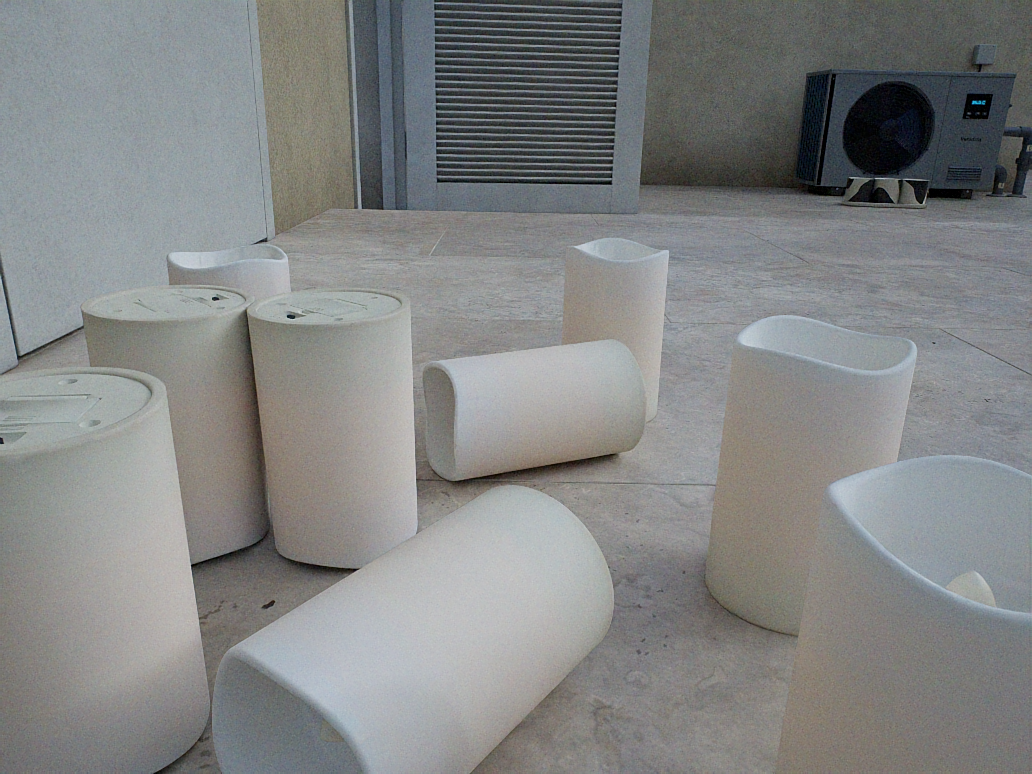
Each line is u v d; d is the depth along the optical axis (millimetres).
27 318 681
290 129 1493
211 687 304
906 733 172
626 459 516
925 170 4053
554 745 280
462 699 227
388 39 2828
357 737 201
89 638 231
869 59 4339
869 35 4299
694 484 484
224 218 1137
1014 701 159
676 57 4335
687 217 1803
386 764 204
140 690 247
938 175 4062
